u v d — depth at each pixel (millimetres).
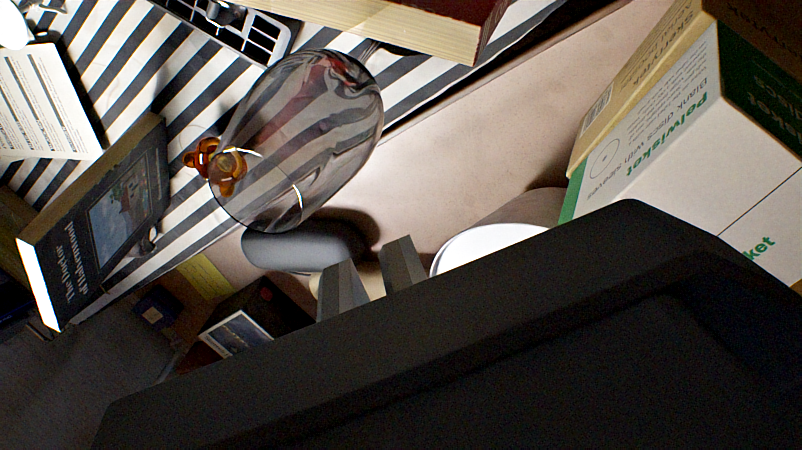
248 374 99
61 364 2113
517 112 607
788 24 471
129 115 697
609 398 72
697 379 69
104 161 620
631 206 103
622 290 86
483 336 87
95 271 653
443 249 599
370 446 79
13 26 578
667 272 85
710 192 375
